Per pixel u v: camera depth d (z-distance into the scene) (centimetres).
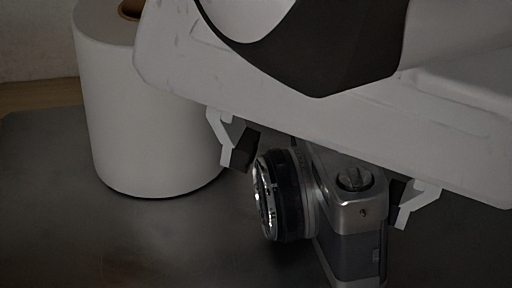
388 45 33.7
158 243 65.7
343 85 35.0
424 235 65.1
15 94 85.4
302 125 57.2
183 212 67.7
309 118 56.7
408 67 36.5
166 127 65.8
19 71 86.6
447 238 64.8
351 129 56.3
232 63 56.2
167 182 67.9
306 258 64.2
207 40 56.1
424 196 58.6
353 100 55.1
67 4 83.8
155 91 64.2
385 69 35.1
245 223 66.7
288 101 56.5
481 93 51.3
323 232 61.8
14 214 68.3
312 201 61.6
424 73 51.6
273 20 33.7
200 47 56.2
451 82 51.4
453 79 51.5
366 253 60.1
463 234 65.0
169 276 63.5
